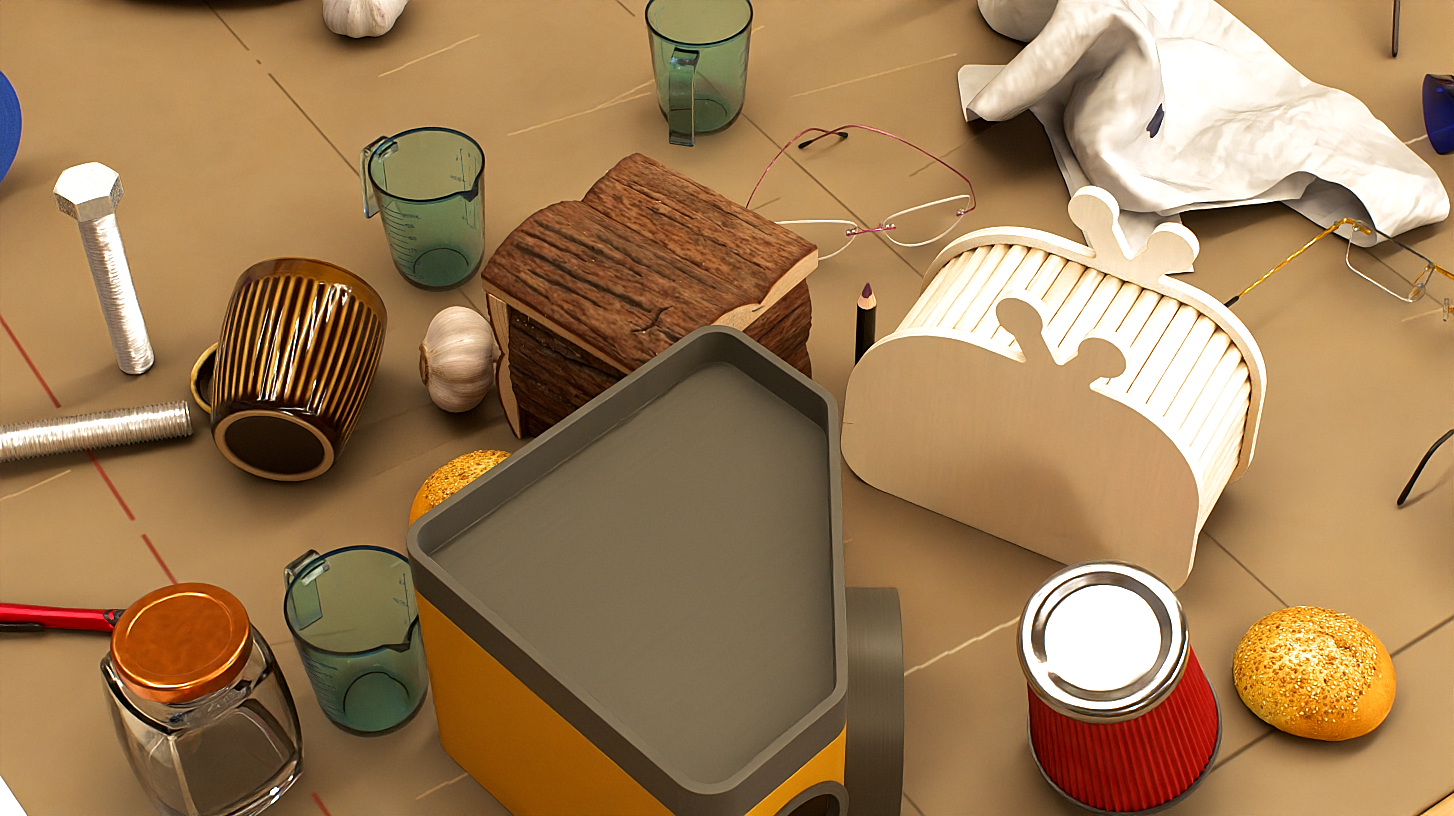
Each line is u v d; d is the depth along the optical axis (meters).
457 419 1.228
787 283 1.144
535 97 1.428
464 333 1.198
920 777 1.059
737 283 1.136
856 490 1.187
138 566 1.156
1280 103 1.400
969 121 1.405
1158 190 1.315
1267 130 1.361
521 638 0.935
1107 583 0.962
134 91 1.437
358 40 1.472
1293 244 1.320
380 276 1.310
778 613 0.968
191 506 1.185
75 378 1.254
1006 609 1.129
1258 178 1.335
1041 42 1.311
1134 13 1.317
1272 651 1.068
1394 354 1.254
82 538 1.170
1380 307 1.281
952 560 1.152
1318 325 1.272
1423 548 1.154
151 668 0.980
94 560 1.160
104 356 1.266
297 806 1.051
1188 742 0.991
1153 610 0.951
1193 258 1.088
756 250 1.147
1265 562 1.149
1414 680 1.095
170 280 1.310
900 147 1.388
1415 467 1.194
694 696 0.937
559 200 1.356
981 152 1.383
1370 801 1.046
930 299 1.138
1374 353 1.255
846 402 1.155
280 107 1.423
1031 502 1.131
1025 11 1.423
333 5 1.446
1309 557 1.151
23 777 1.065
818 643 0.956
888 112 1.412
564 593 0.977
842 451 1.182
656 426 1.048
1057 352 1.060
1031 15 1.423
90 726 1.085
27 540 1.170
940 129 1.400
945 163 1.376
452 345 1.194
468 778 1.061
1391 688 1.067
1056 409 1.079
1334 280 1.298
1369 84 1.426
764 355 1.052
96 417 1.202
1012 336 1.094
